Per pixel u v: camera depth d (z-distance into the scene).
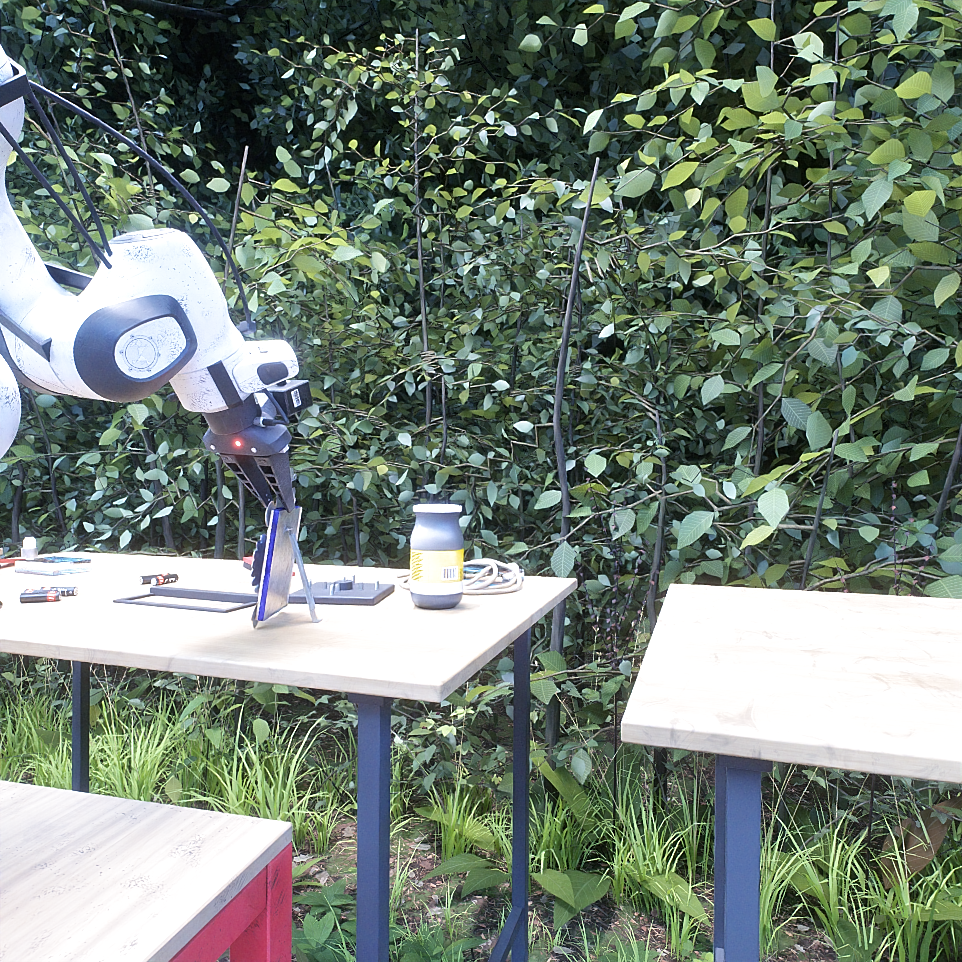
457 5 4.408
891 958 1.252
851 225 3.168
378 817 0.676
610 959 1.330
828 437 1.498
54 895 0.483
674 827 1.656
